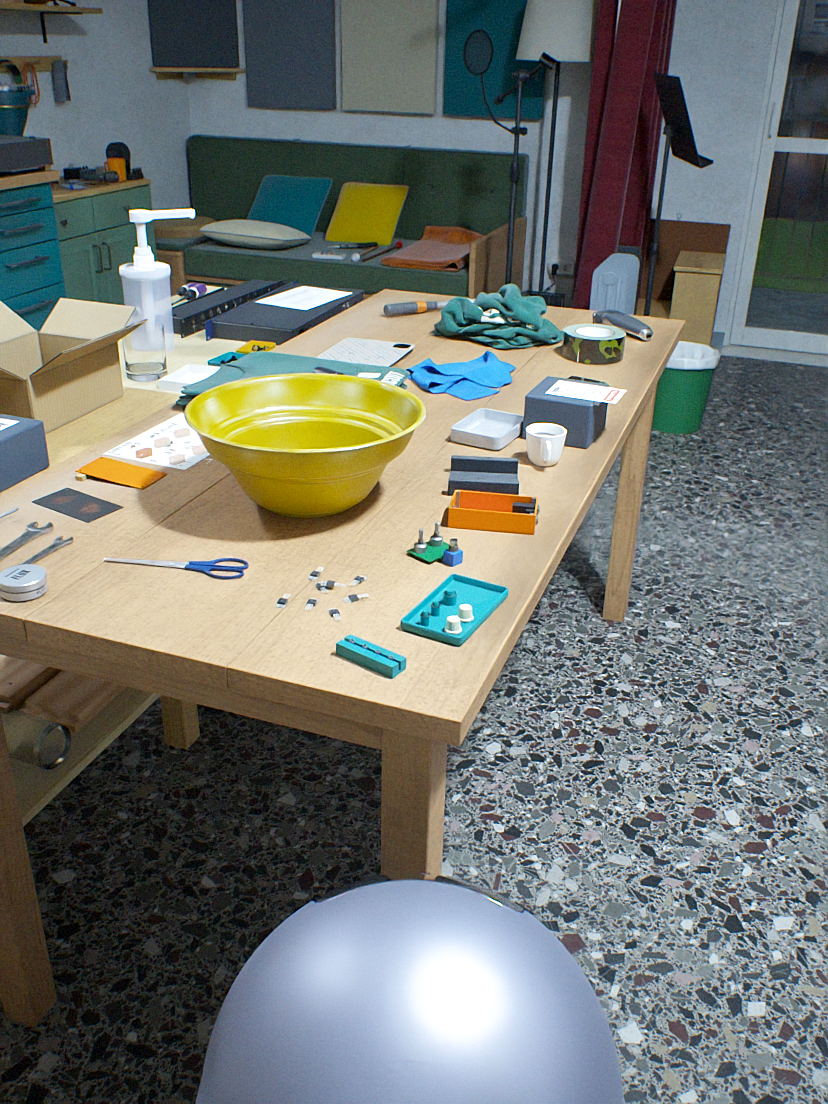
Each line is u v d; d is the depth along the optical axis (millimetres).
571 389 1653
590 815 2013
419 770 1068
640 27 4150
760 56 4571
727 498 3431
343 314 2377
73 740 1869
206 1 5212
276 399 1502
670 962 1696
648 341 2218
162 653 1071
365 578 1219
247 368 1874
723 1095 1483
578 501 1441
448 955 774
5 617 1133
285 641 1093
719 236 4885
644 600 2793
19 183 3552
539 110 4939
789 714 2331
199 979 1646
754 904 1814
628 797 2064
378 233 5126
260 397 1490
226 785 2071
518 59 4535
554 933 1746
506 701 2354
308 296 2524
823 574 2952
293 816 1993
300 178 5353
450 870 1873
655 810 2030
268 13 5195
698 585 2876
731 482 3557
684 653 2555
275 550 1285
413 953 772
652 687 2417
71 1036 1548
